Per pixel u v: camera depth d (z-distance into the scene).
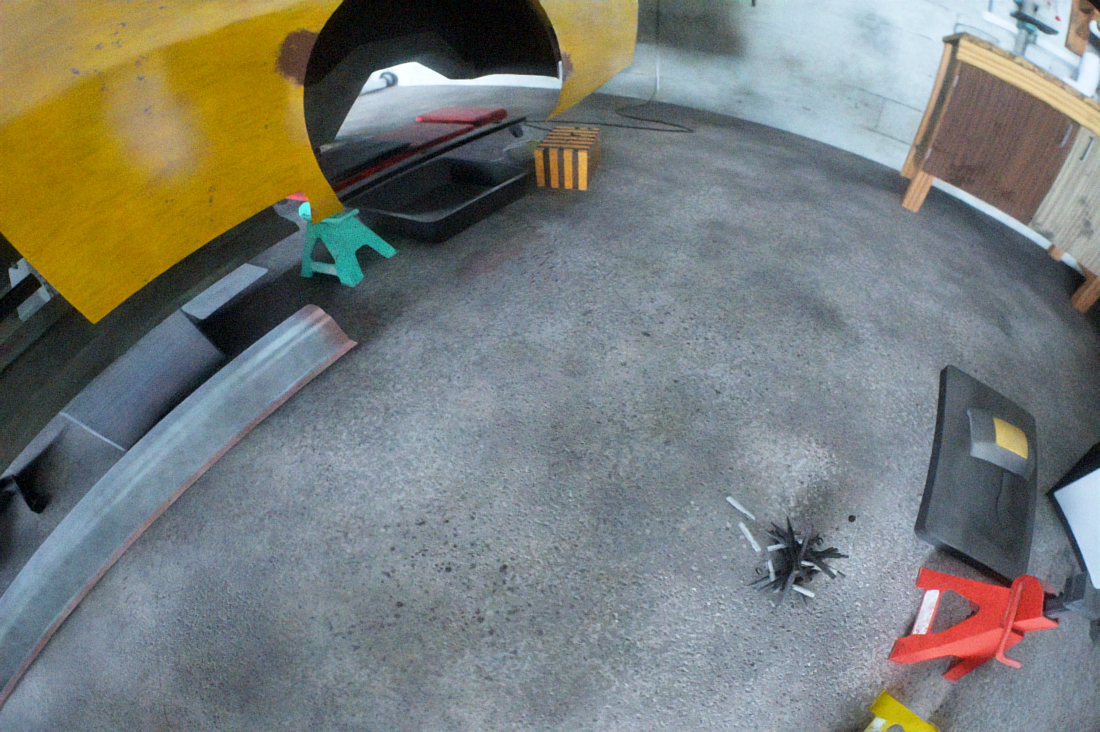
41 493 0.786
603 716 0.488
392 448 0.754
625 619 0.563
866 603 0.511
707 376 0.770
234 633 0.594
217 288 1.107
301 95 0.444
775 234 1.010
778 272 0.918
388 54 0.666
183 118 0.360
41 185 0.286
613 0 0.672
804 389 0.733
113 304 0.466
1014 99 0.425
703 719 0.464
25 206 0.287
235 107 0.398
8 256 0.627
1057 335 0.730
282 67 0.392
